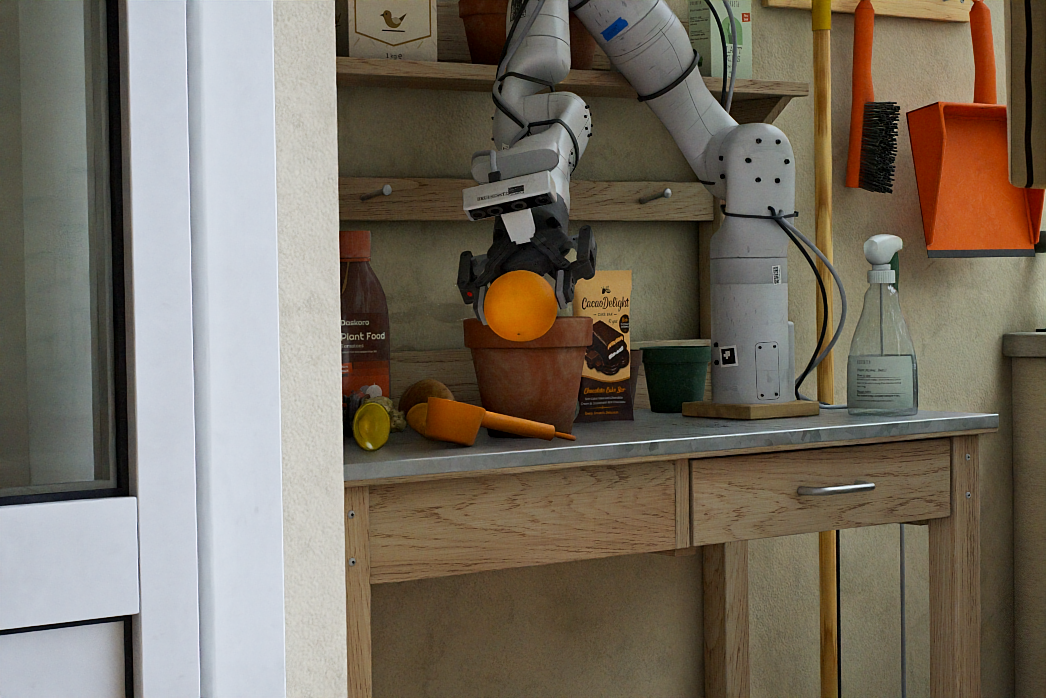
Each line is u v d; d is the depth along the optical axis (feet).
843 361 10.589
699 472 8.085
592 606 9.679
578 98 8.130
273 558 6.271
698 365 9.324
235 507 6.194
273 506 6.268
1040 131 2.862
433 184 8.988
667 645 9.945
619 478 7.865
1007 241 10.878
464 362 9.104
